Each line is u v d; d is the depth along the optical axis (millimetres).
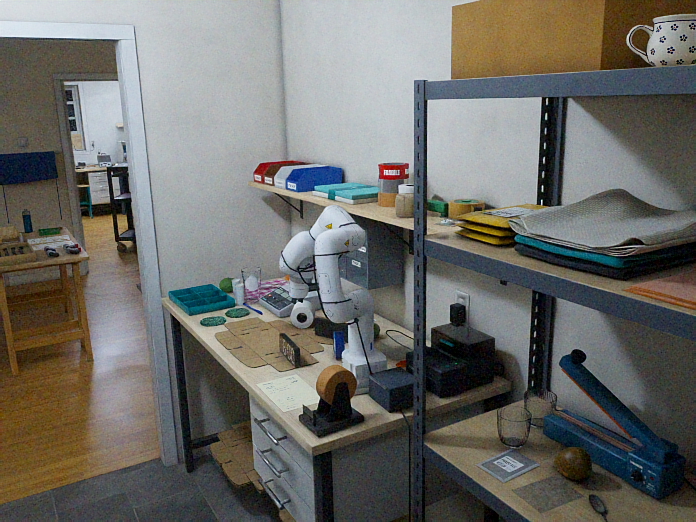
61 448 3359
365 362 1906
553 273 1176
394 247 2365
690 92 893
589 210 1374
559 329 1771
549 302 1773
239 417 3324
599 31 1091
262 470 2072
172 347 3060
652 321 998
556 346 1789
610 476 1463
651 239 1105
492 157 1902
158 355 3018
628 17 1112
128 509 2838
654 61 1039
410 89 2205
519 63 1254
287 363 2134
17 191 6324
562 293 1150
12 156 6155
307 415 1699
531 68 1230
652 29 1041
